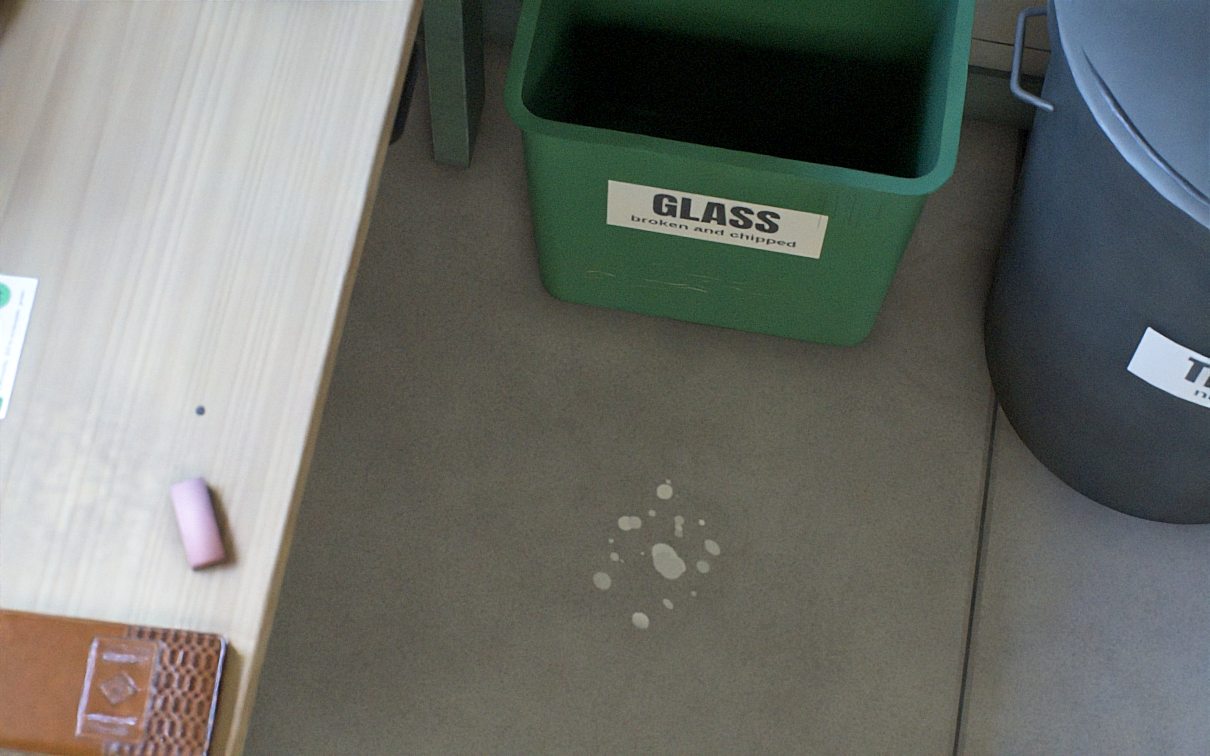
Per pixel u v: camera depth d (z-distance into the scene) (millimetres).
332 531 2314
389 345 2398
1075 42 1828
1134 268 1934
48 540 1496
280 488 1514
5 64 1642
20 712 1434
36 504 1506
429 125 2506
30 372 1544
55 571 1487
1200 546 2327
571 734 2234
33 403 1535
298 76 1642
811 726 2243
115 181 1605
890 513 2335
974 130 2519
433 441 2356
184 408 1536
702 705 2249
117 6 1663
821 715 2247
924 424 2375
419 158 2489
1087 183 1932
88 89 1634
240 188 1604
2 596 1479
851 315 2328
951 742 2241
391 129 1662
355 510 2323
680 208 2176
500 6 2484
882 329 2418
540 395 2379
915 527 2329
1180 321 1950
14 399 1536
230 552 1495
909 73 2364
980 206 2481
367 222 1627
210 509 1495
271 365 1550
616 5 2358
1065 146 1946
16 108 1627
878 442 2366
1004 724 2247
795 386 2390
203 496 1499
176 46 1650
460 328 2408
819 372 2397
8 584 1483
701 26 2365
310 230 1592
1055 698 2259
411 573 2298
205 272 1577
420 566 2301
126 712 1435
